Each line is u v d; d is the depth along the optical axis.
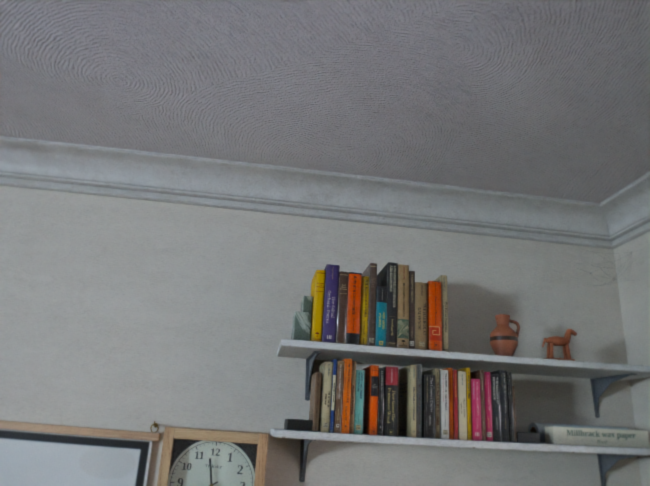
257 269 1.768
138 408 1.576
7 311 1.618
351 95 1.367
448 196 1.863
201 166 1.764
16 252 1.682
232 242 1.789
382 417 1.425
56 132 1.636
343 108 1.426
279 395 1.642
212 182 1.808
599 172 1.668
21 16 1.149
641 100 1.301
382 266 1.829
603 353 1.828
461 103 1.369
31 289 1.650
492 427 1.457
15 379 1.556
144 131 1.602
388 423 1.427
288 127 1.534
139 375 1.608
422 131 1.510
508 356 1.512
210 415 1.596
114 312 1.661
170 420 1.577
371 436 1.390
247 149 1.673
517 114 1.399
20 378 1.559
